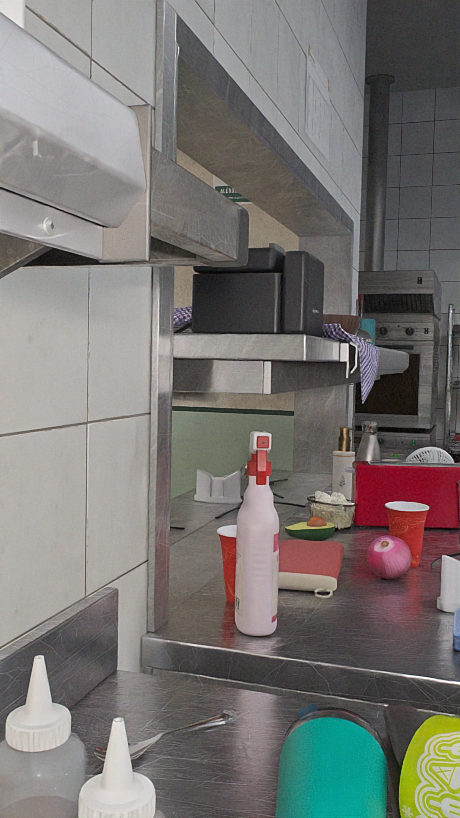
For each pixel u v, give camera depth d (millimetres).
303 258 1161
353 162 2539
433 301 3983
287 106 1669
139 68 953
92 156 248
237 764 709
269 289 1179
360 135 2657
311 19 1858
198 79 1130
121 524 955
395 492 1719
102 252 295
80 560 858
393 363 1788
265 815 630
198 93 1190
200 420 2792
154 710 814
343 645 1006
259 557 1019
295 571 1268
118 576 953
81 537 858
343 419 2516
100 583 906
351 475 1932
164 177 360
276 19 1555
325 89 2045
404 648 1000
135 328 971
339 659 958
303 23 1780
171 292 1049
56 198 247
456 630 1012
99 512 897
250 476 1059
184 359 1153
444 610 1146
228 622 1084
